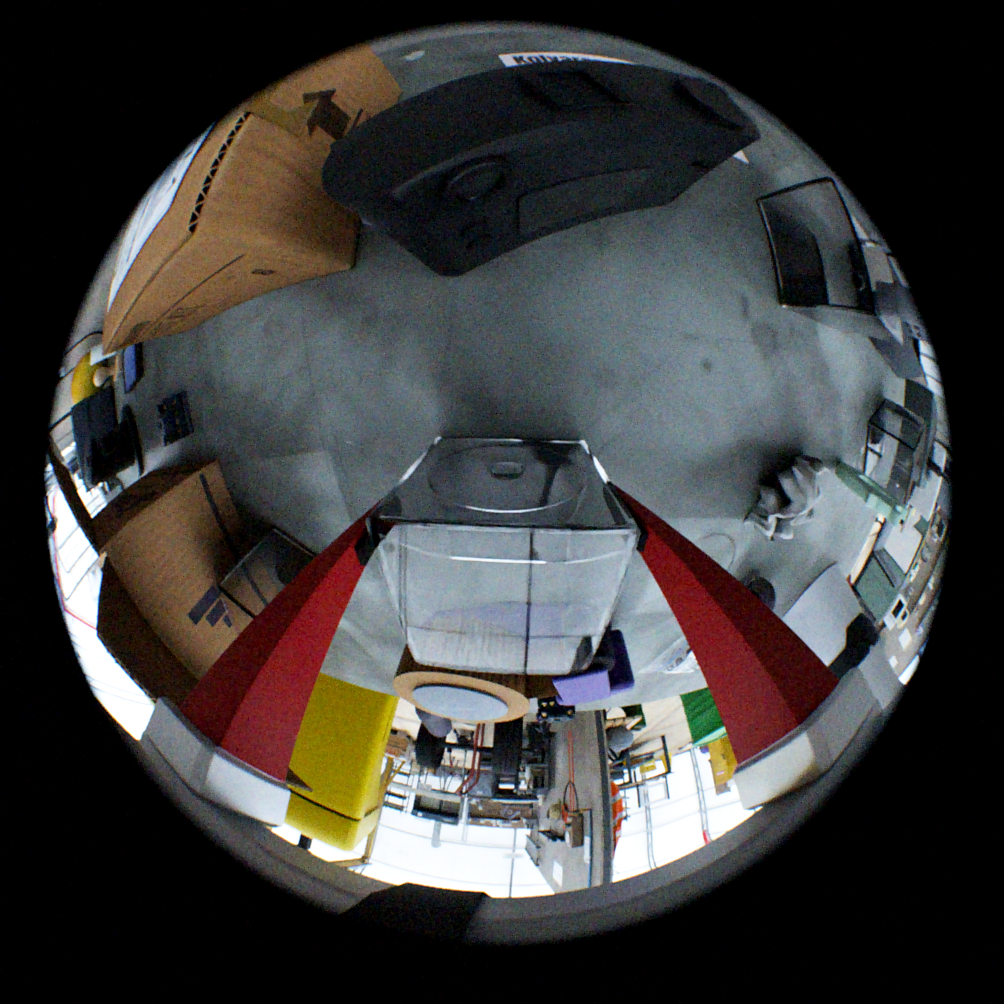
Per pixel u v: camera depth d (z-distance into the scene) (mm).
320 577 53
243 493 172
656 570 63
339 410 138
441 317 115
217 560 152
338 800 285
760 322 93
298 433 145
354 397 134
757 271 79
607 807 811
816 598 163
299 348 122
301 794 264
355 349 123
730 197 59
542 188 52
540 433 136
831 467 119
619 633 185
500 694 162
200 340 114
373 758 437
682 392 120
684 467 137
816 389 99
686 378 116
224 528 165
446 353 122
